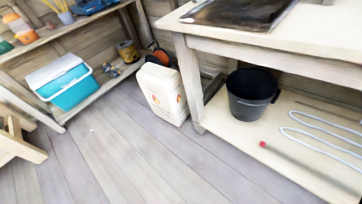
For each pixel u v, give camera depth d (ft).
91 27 5.043
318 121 2.440
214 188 2.522
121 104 4.489
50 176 3.324
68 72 3.891
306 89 2.973
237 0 1.518
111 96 4.860
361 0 1.055
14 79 4.006
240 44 1.279
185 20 1.388
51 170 3.425
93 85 4.536
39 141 4.142
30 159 3.434
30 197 3.085
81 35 4.923
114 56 6.015
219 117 2.892
